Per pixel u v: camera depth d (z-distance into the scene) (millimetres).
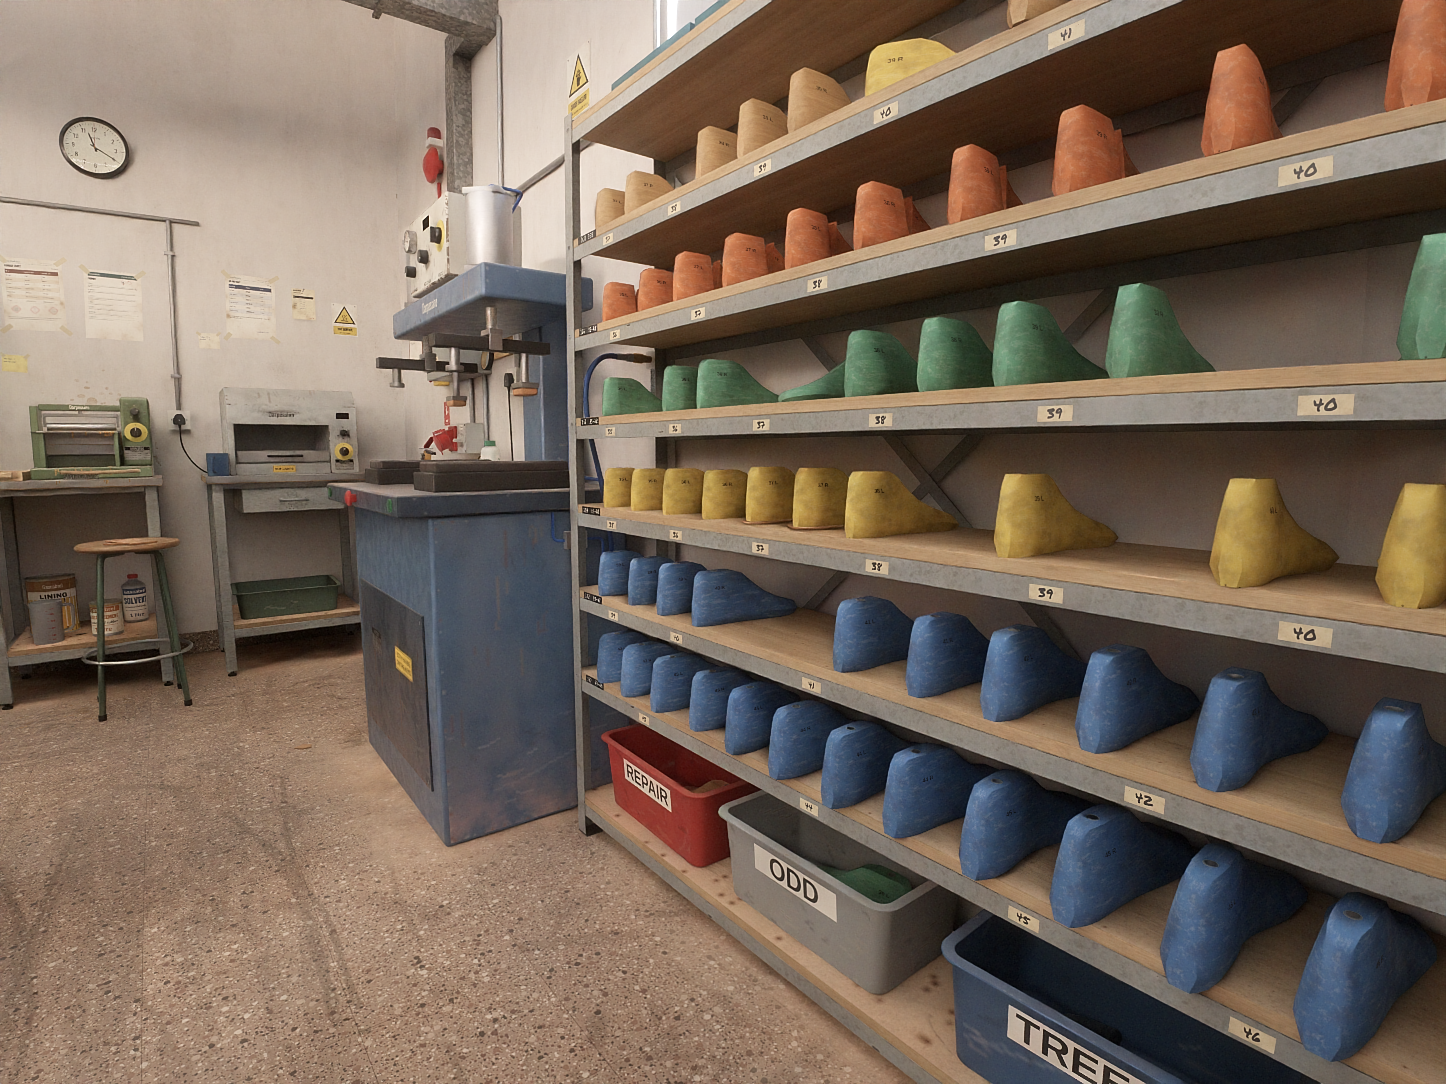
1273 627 636
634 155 1937
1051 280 1046
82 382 3020
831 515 1164
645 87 1358
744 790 1498
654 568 1550
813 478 1146
